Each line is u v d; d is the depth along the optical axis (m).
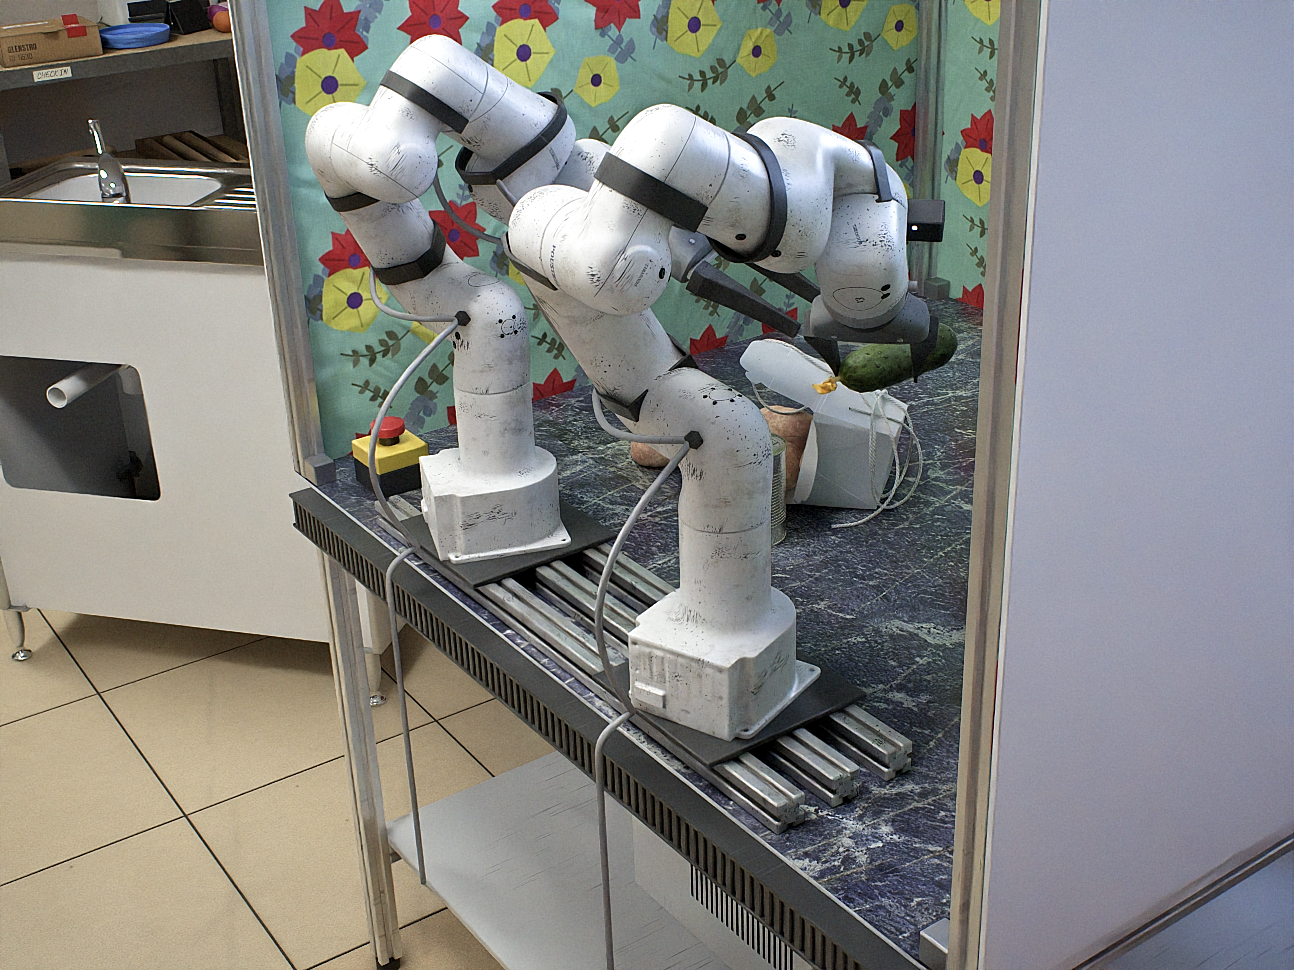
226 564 2.955
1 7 4.439
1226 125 0.995
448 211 1.656
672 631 1.441
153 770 2.828
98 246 2.718
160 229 2.673
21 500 3.018
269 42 1.808
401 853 2.237
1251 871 1.374
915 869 1.313
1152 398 1.044
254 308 2.713
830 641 1.631
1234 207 1.027
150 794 2.762
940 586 1.723
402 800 2.723
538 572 1.723
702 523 1.393
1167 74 0.948
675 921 2.091
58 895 2.533
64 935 2.450
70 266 2.773
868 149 1.378
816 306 1.522
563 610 1.699
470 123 1.570
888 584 1.731
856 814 1.380
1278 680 1.260
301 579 2.925
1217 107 0.984
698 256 1.659
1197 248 1.019
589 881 2.167
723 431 1.356
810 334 1.551
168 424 2.858
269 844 2.629
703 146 1.242
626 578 1.699
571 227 1.261
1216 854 1.295
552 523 1.765
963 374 2.249
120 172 2.739
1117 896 1.228
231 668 3.116
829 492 1.882
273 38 1.839
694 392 1.391
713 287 1.649
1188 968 1.984
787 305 2.423
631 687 1.462
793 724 1.438
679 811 1.397
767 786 1.370
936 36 2.375
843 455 1.860
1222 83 0.979
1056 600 1.057
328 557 2.058
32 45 4.032
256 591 2.964
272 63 1.818
